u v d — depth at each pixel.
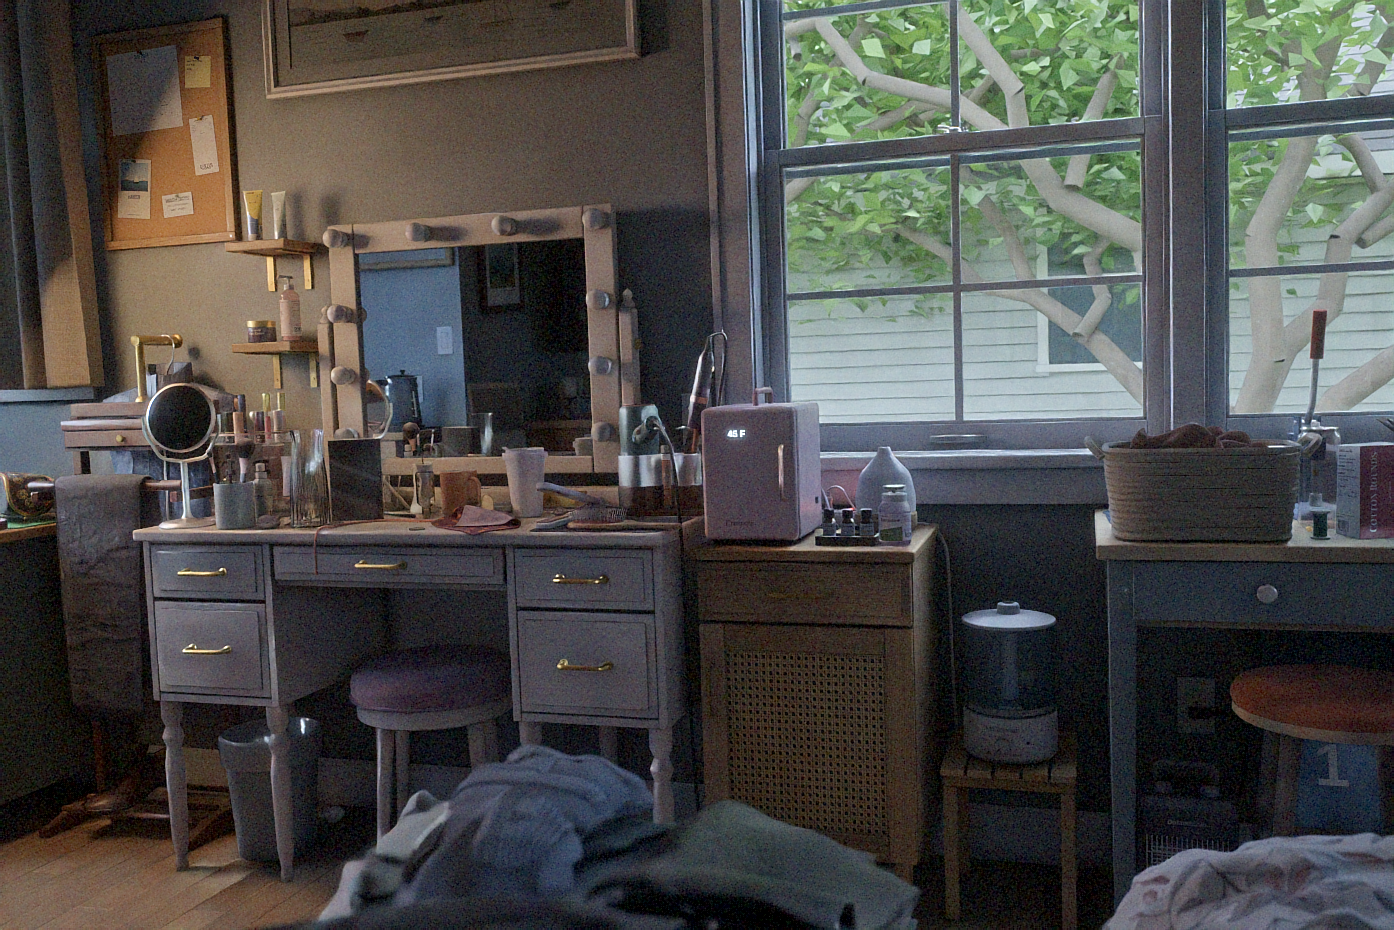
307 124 3.014
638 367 2.759
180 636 2.661
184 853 2.737
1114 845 2.097
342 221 3.007
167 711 2.698
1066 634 2.571
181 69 3.100
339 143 2.992
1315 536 2.007
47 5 3.069
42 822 3.079
